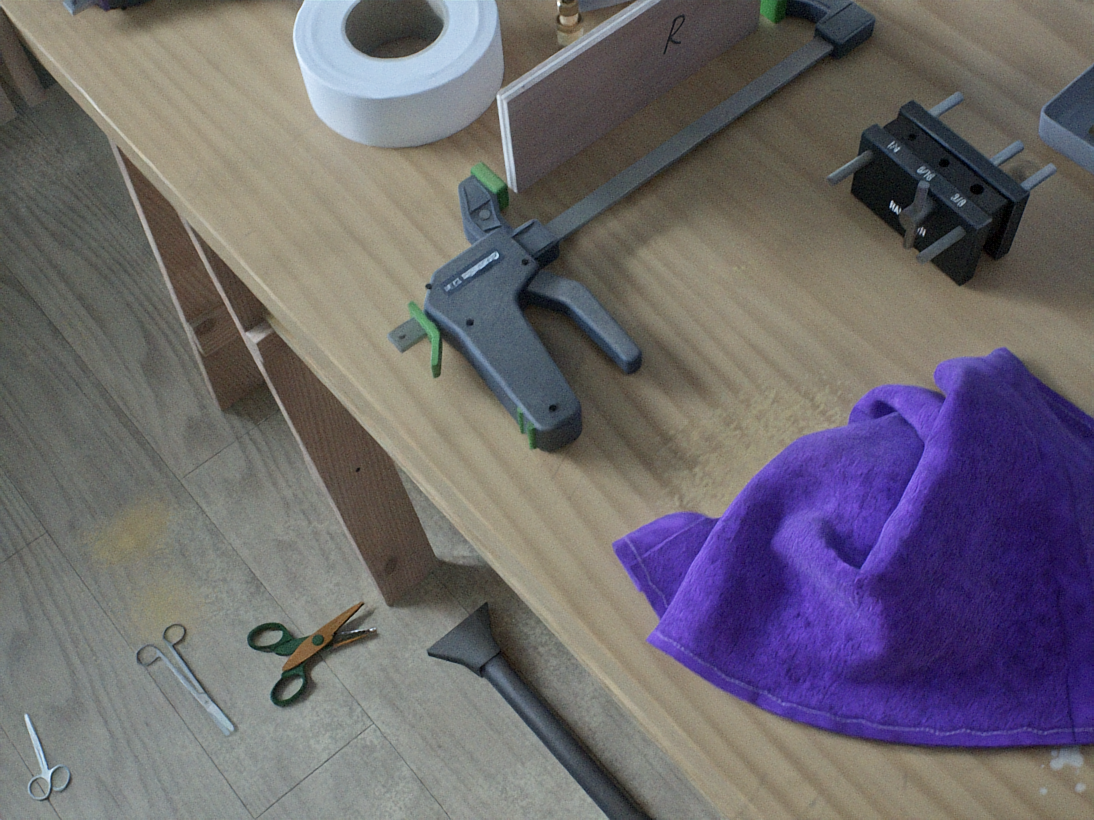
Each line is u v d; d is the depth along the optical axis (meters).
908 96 1.020
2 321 2.043
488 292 0.907
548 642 1.720
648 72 1.003
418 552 1.740
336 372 0.937
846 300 0.925
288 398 1.454
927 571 0.759
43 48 1.103
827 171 0.986
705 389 0.894
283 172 1.017
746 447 0.869
